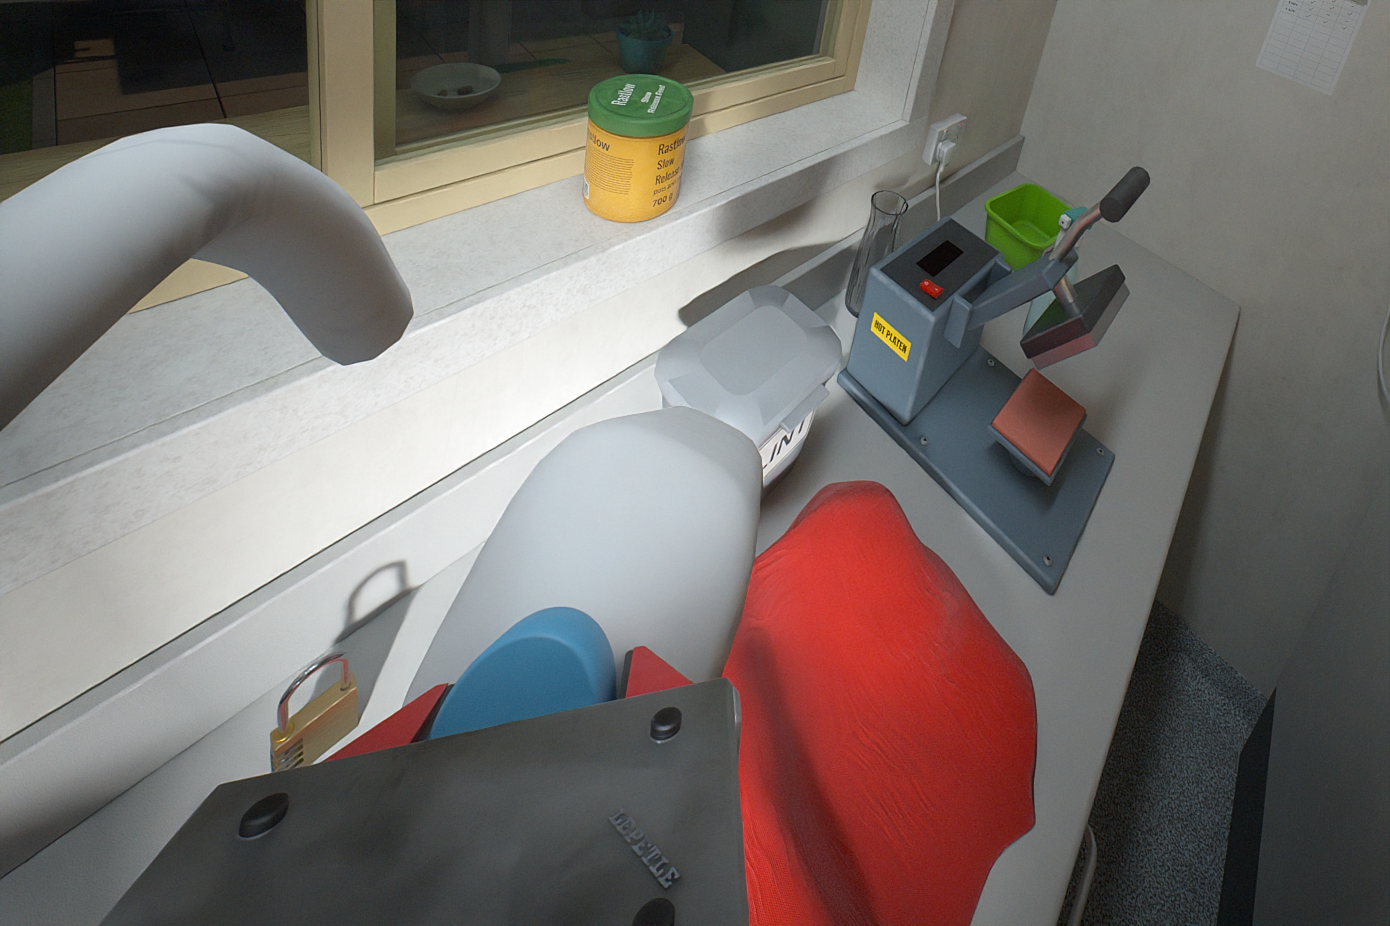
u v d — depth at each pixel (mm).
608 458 213
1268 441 1381
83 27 2760
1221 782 1346
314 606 540
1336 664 1088
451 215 667
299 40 3079
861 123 1087
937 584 662
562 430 702
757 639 595
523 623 159
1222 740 1414
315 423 496
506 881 95
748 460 306
